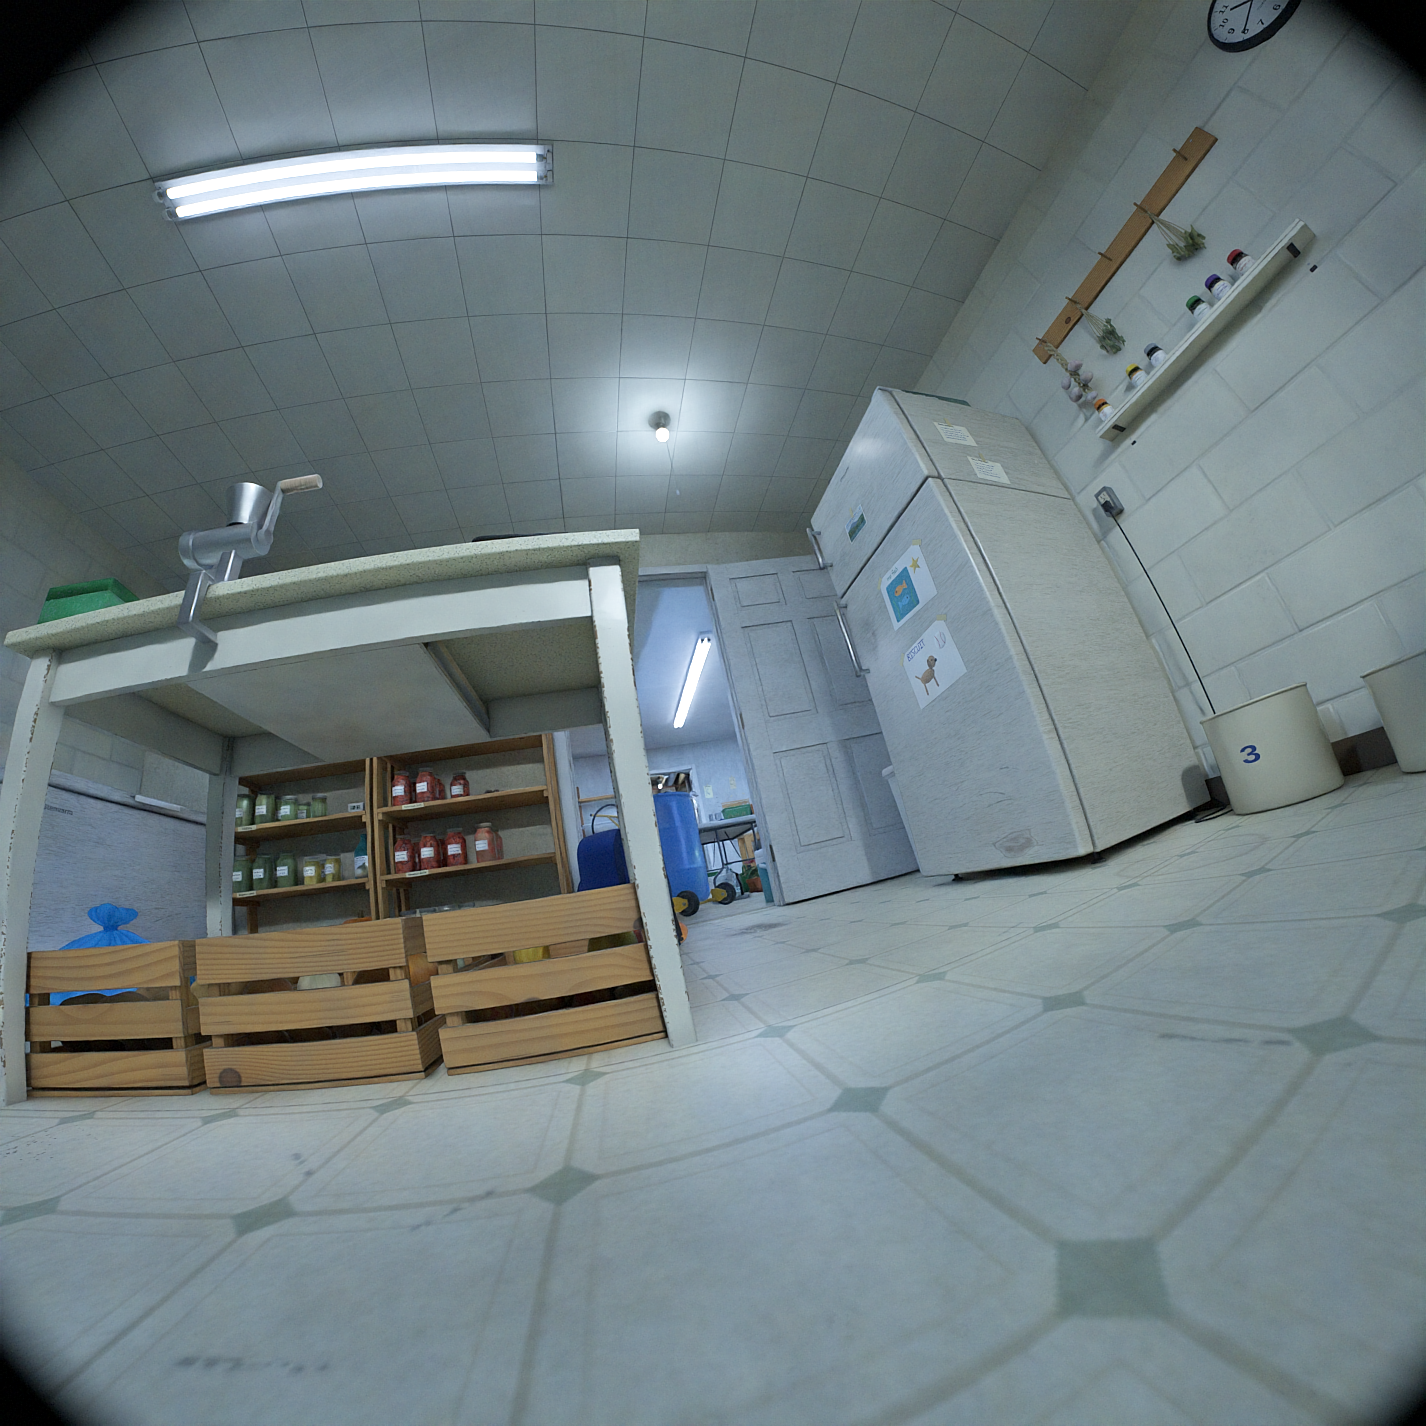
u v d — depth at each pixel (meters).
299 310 1.178
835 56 0.840
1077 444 1.451
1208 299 0.881
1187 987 0.312
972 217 1.351
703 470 2.558
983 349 1.718
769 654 2.761
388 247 1.113
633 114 0.944
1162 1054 0.242
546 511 2.576
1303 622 0.900
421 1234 0.206
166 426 1.305
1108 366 1.244
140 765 1.818
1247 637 1.054
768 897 2.992
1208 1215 0.119
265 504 0.630
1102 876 0.878
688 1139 0.313
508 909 0.596
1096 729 1.133
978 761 1.321
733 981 0.873
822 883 2.398
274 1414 0.080
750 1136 0.304
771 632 2.805
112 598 0.532
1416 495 0.597
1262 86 0.503
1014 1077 0.289
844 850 2.457
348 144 0.795
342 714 0.796
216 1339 0.105
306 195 0.856
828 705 2.691
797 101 0.962
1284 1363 0.058
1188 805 1.143
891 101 0.966
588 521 2.743
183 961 0.464
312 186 0.825
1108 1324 0.096
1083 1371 0.084
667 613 4.099
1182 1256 0.108
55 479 1.212
